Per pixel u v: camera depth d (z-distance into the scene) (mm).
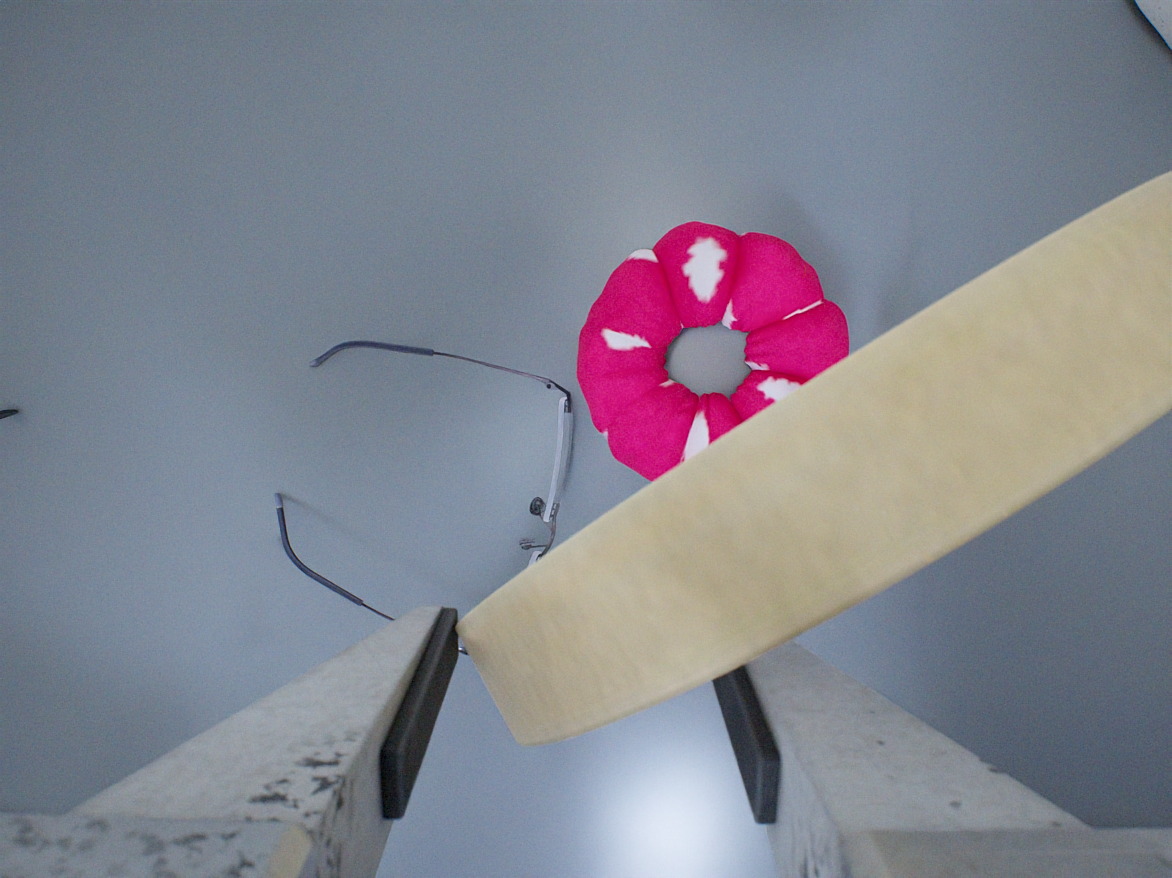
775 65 318
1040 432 58
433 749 364
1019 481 58
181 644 386
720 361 329
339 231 358
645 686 68
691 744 340
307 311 363
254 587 377
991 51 302
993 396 59
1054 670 311
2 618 407
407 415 357
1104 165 297
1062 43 297
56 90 383
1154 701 304
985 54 303
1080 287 61
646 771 345
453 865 365
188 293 375
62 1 379
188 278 374
